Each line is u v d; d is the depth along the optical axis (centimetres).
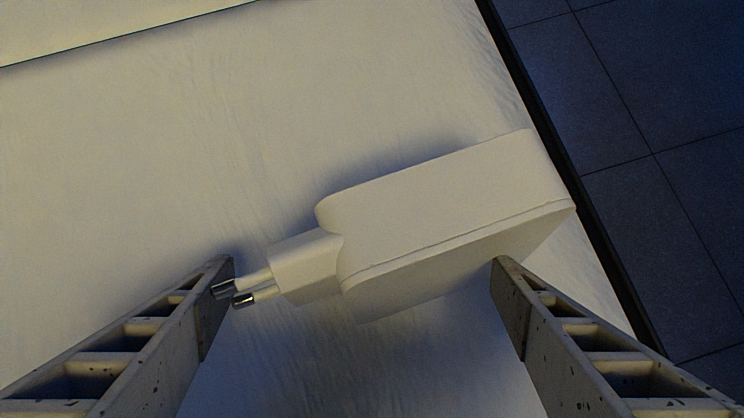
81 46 24.4
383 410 18.3
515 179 13.2
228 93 23.2
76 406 8.3
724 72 111.1
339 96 23.0
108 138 22.5
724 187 101.8
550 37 115.5
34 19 25.0
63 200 21.6
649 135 106.3
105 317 19.8
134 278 20.3
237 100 23.0
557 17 117.4
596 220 21.5
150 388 9.8
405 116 22.5
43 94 23.4
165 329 10.9
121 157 22.2
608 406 8.5
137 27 24.6
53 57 24.1
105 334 10.6
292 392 18.6
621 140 106.0
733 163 103.5
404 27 24.2
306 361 19.0
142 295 20.0
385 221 12.9
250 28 24.4
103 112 23.0
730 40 113.9
